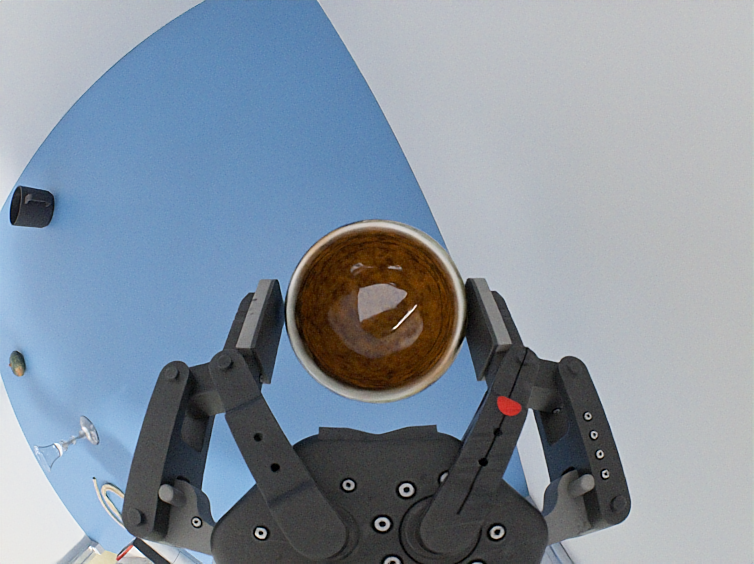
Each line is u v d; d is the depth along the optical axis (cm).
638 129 6.4
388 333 15.3
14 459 33.6
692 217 5.6
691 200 5.4
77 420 42.4
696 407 6.5
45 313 41.1
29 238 40.2
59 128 38.8
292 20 38.1
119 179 39.7
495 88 13.2
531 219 16.4
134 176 39.6
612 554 13.1
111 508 42.8
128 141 39.3
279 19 38.1
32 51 15.9
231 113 39.1
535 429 29.6
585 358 15.4
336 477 6.4
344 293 15.3
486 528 5.2
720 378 5.2
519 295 22.7
